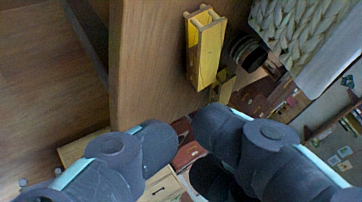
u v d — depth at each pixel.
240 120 0.079
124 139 0.090
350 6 0.138
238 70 0.428
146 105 0.313
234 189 0.087
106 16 0.943
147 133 0.095
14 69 0.829
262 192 0.063
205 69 0.255
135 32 0.187
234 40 0.302
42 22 0.758
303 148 0.064
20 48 0.776
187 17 0.197
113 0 0.169
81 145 1.627
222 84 0.333
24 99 0.997
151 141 0.093
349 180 1.845
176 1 0.185
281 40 0.237
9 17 0.651
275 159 0.061
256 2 0.239
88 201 0.062
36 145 1.356
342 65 0.170
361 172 1.716
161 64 0.253
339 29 0.154
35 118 1.158
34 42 0.802
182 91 0.349
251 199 0.082
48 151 1.509
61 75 1.052
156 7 0.177
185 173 2.224
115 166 0.075
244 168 0.073
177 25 0.213
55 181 0.069
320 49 0.186
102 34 0.411
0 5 0.602
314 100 1.940
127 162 0.078
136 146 0.086
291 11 0.202
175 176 1.674
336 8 0.149
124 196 0.075
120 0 0.158
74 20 0.437
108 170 0.074
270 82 2.064
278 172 0.058
